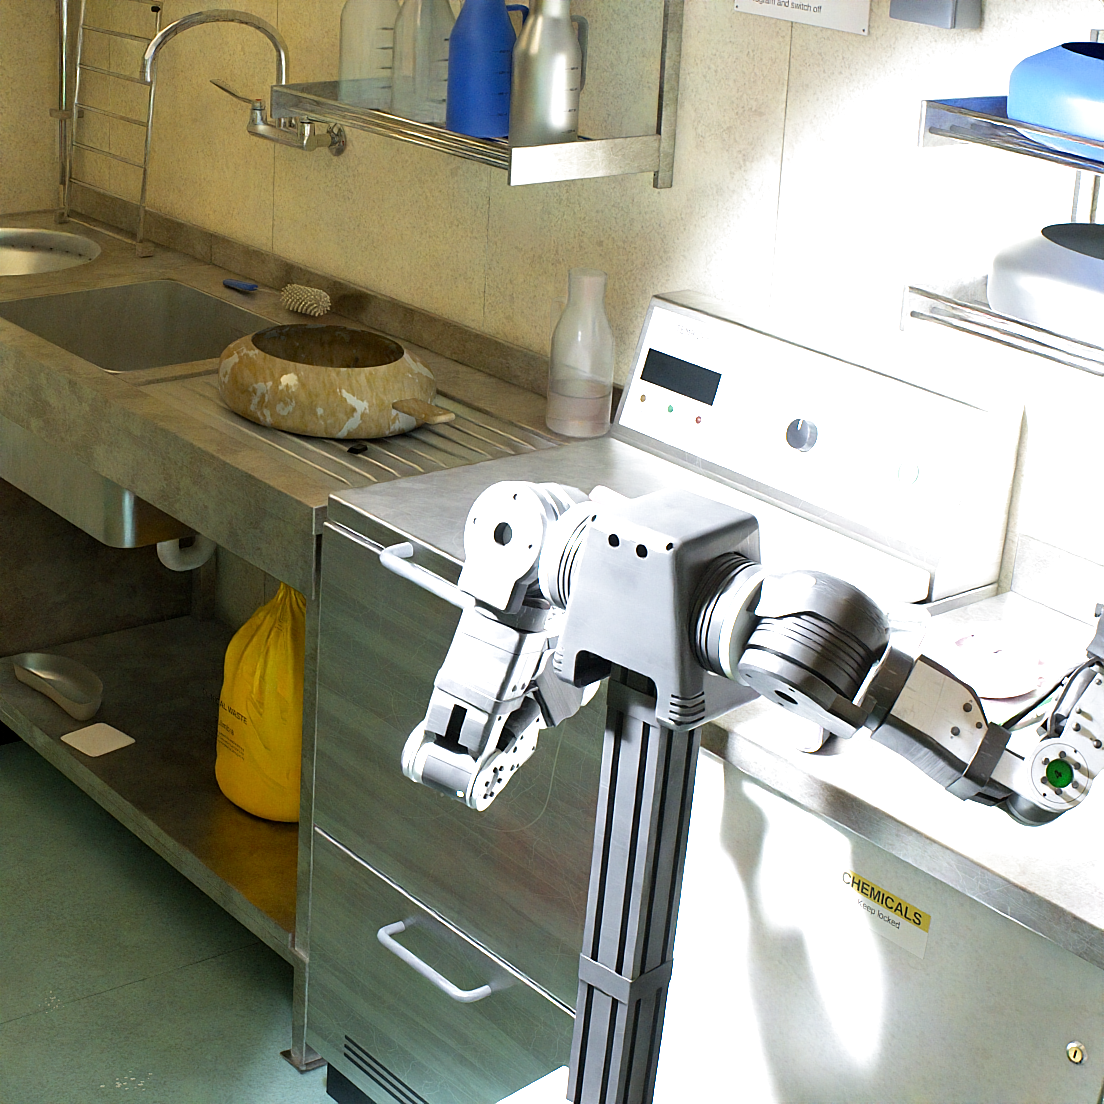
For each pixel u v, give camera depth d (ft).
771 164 8.962
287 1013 10.536
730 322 9.027
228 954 11.055
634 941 6.027
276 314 11.899
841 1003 6.818
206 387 10.635
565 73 9.147
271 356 10.031
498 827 8.104
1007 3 7.701
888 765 6.737
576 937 7.797
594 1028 6.235
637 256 9.812
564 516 5.916
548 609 6.120
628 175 9.758
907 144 8.284
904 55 8.201
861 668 5.316
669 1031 7.623
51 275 12.716
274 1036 10.340
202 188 13.033
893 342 8.558
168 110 13.213
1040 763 5.147
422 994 8.773
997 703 7.190
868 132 8.451
